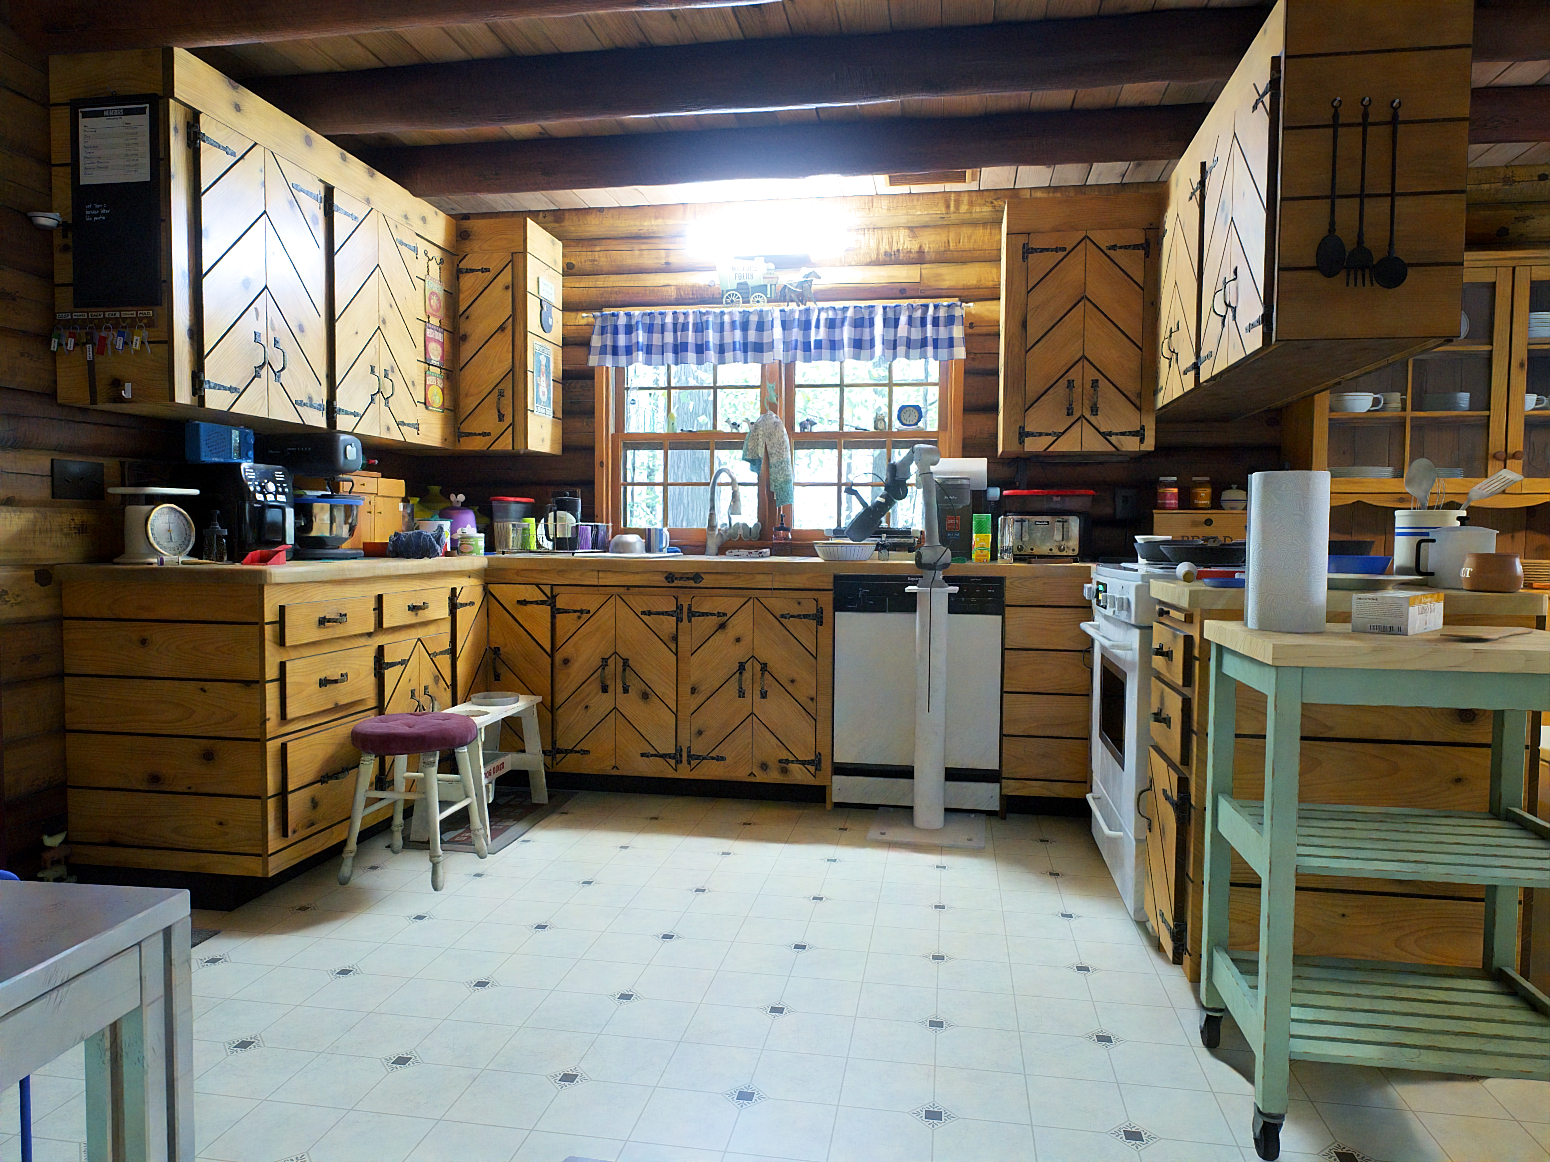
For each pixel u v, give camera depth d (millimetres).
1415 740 2002
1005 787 3590
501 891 2852
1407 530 2261
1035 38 2733
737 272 4235
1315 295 2271
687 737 3775
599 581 3802
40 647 2683
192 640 2678
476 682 3778
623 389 4473
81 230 2663
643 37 2875
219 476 2950
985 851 3251
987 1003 2199
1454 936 2007
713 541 4239
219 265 2772
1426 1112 1797
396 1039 2021
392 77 3048
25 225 2618
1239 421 3983
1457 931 2005
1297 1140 1710
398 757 3101
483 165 3638
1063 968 2380
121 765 2731
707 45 2893
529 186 3668
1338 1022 1712
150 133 2613
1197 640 2073
